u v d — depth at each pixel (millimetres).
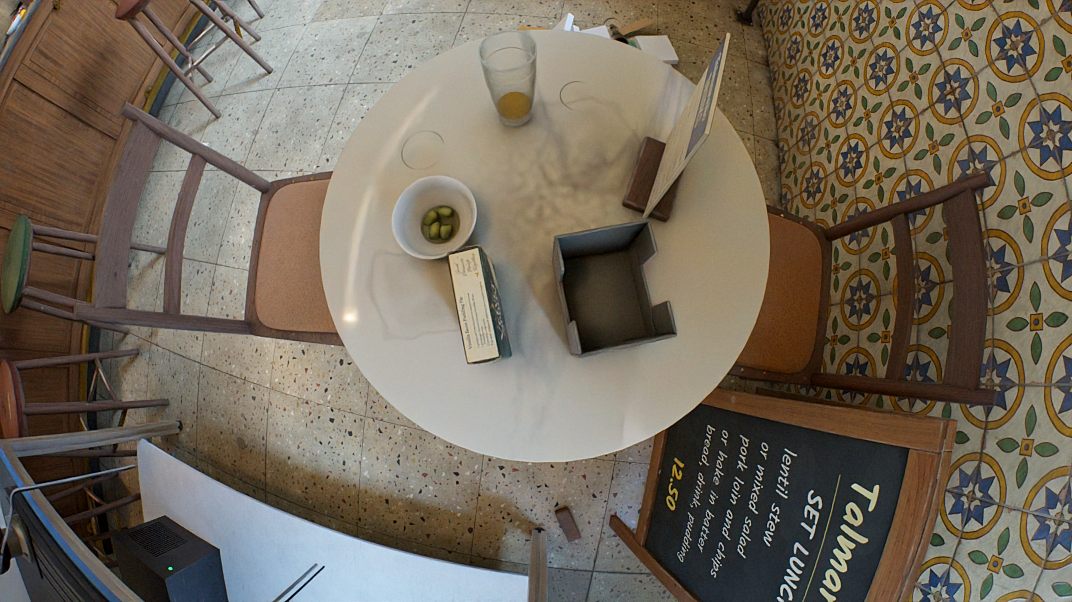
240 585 818
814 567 418
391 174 470
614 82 493
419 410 432
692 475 794
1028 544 196
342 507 1094
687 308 453
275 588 826
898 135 659
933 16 454
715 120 488
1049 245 271
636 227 368
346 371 1157
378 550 864
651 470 949
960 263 422
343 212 463
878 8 638
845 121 873
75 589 178
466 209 449
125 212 409
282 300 721
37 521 213
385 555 863
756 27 1375
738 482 649
